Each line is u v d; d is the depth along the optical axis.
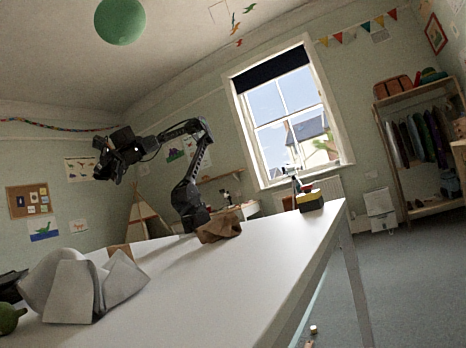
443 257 1.478
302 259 0.343
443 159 2.043
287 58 3.176
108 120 4.285
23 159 2.836
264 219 0.873
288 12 2.881
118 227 3.934
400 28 2.429
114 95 3.727
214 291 0.314
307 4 2.768
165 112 4.136
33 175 2.918
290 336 0.243
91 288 0.297
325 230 0.464
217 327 0.215
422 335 0.892
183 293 0.333
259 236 0.602
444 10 1.650
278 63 3.240
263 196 3.426
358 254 2.182
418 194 2.521
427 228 2.118
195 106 3.837
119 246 0.594
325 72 2.908
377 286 1.497
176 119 4.031
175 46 3.021
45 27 1.881
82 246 3.285
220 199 3.748
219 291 0.309
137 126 4.489
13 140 2.755
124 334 0.234
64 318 0.285
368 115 2.724
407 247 1.903
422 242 1.870
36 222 2.797
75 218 3.319
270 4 2.667
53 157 3.245
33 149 2.993
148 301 0.329
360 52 2.685
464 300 0.969
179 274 0.443
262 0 2.564
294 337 1.255
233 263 0.427
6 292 0.395
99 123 4.132
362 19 2.620
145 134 4.398
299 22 2.960
